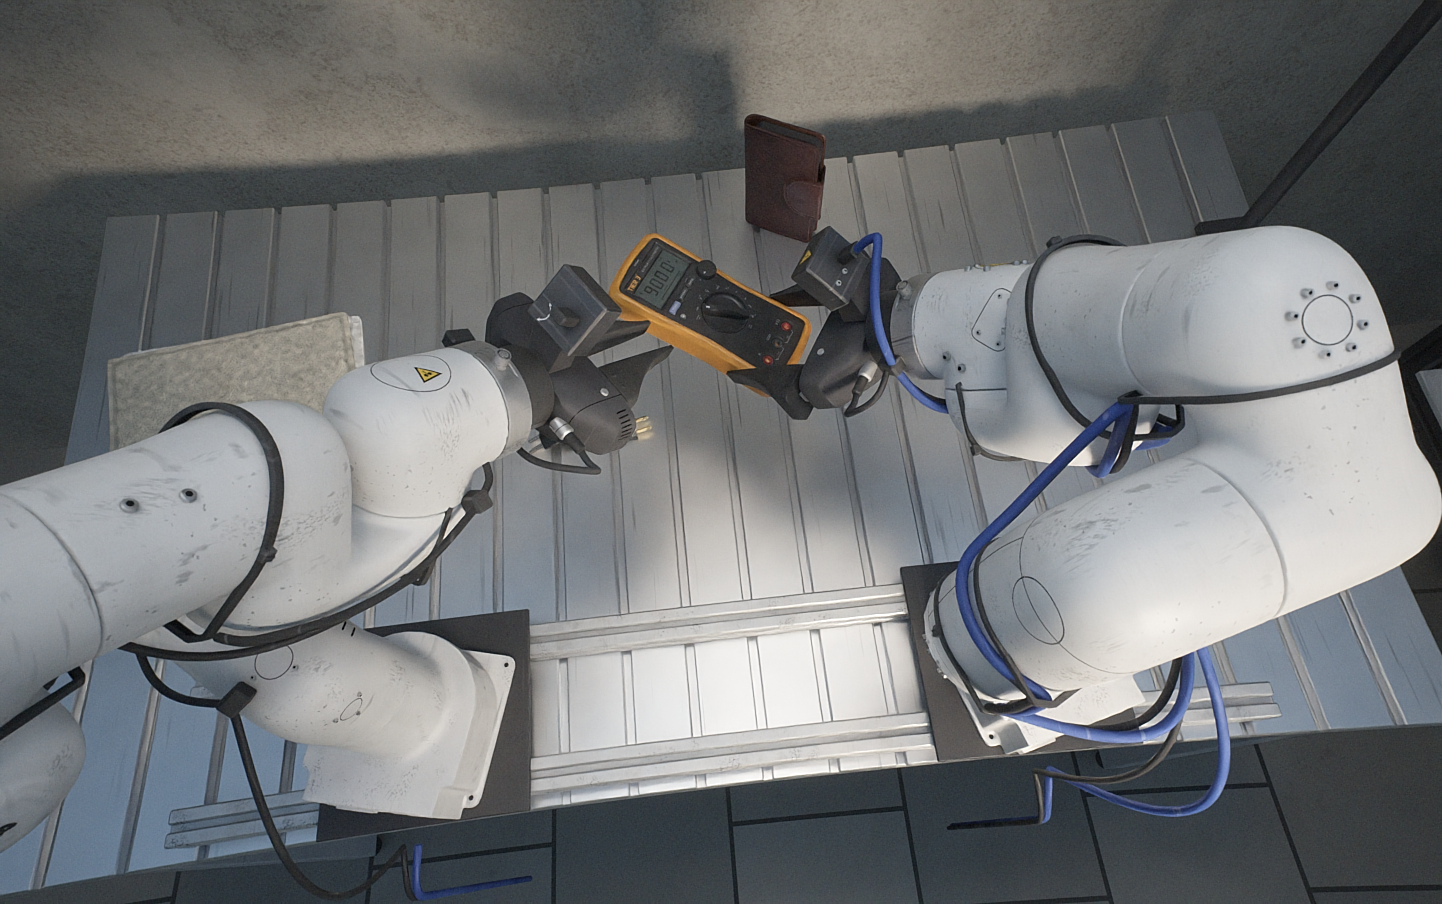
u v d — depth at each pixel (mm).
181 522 401
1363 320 374
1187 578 376
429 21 1017
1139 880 1518
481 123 1153
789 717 857
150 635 591
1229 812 1555
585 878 1533
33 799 406
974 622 471
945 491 941
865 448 962
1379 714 852
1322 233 1567
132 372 1007
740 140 1216
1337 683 862
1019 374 526
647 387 996
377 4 995
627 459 964
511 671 839
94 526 379
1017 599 419
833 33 1075
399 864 1551
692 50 1077
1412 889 1515
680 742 822
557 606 906
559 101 1130
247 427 440
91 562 374
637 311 770
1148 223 1062
